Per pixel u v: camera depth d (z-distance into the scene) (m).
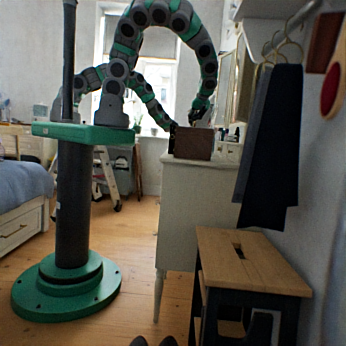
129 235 2.076
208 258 0.745
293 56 0.887
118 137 1.099
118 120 1.075
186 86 3.231
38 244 1.791
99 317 1.150
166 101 3.341
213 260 0.736
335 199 0.627
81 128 1.016
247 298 0.666
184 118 3.287
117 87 1.066
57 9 3.173
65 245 1.243
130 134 1.149
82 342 1.014
